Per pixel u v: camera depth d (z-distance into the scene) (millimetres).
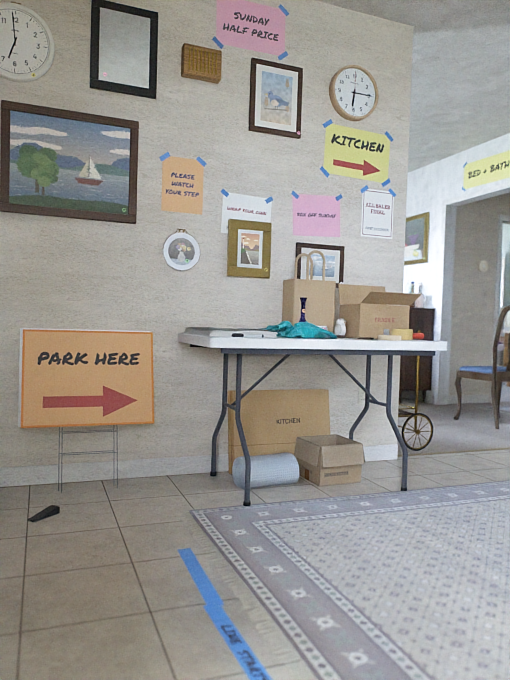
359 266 3261
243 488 2690
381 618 1524
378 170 3279
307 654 1348
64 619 1482
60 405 2614
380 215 3296
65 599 1587
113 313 2771
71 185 2660
